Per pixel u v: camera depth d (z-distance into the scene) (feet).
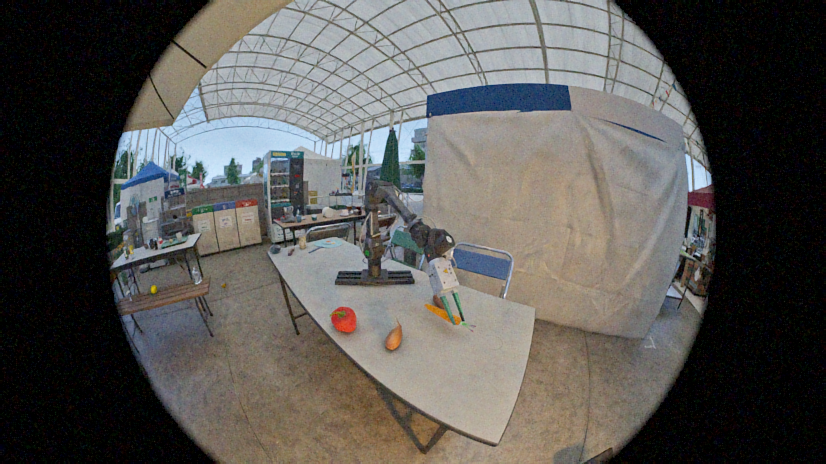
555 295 4.254
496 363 1.279
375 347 1.493
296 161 9.815
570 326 3.899
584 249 3.575
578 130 3.158
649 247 2.058
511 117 4.265
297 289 2.244
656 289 1.749
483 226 5.436
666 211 1.494
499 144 4.650
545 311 4.482
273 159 9.222
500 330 1.713
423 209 6.834
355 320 1.672
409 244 5.167
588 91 2.538
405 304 2.219
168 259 4.180
